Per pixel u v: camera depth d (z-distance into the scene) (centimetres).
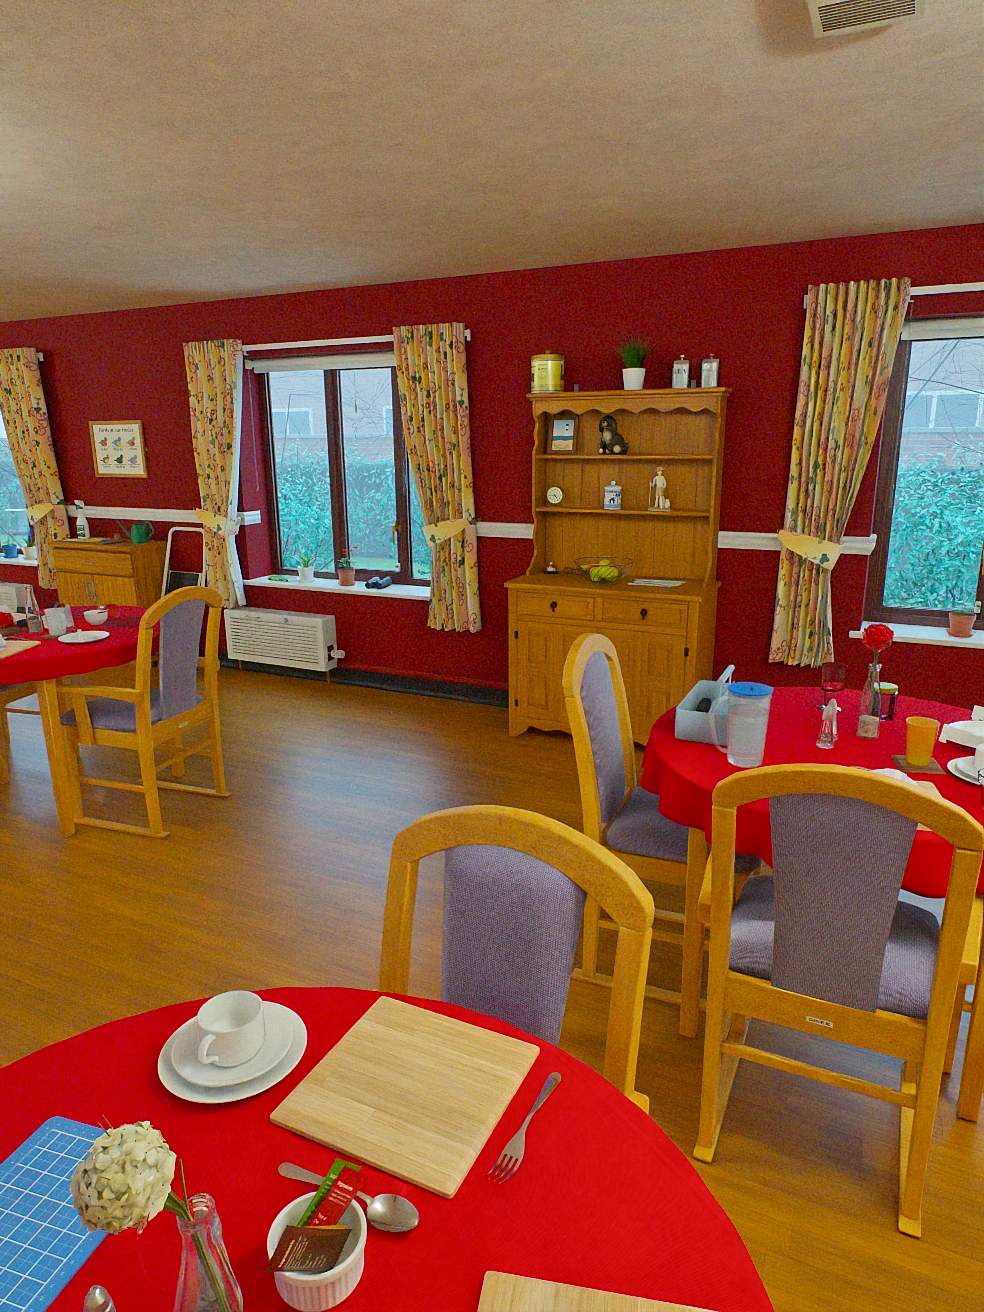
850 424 368.4
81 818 352.1
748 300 387.9
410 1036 113.5
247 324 512.8
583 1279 82.1
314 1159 96.0
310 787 383.7
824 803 150.2
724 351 397.6
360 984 246.0
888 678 399.6
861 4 161.5
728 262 387.9
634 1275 82.4
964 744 210.5
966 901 146.7
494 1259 84.2
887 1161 184.7
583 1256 84.4
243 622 560.1
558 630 419.2
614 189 290.1
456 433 457.1
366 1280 82.2
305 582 545.5
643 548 433.1
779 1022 172.9
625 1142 97.8
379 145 243.3
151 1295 81.0
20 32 173.1
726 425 405.0
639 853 230.0
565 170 268.4
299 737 447.3
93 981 248.7
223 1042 106.2
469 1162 94.4
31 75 193.7
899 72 197.2
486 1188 92.1
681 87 204.5
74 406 593.3
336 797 372.9
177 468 564.7
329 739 443.9
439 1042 112.4
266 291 488.5
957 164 266.6
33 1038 225.3
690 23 172.4
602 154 253.3
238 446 526.5
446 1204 90.2
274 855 322.0
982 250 345.3
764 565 412.5
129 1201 59.6
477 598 481.4
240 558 558.9
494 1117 100.4
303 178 273.8
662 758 212.2
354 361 501.5
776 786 152.6
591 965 244.2
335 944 265.4
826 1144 189.3
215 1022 112.9
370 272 434.4
